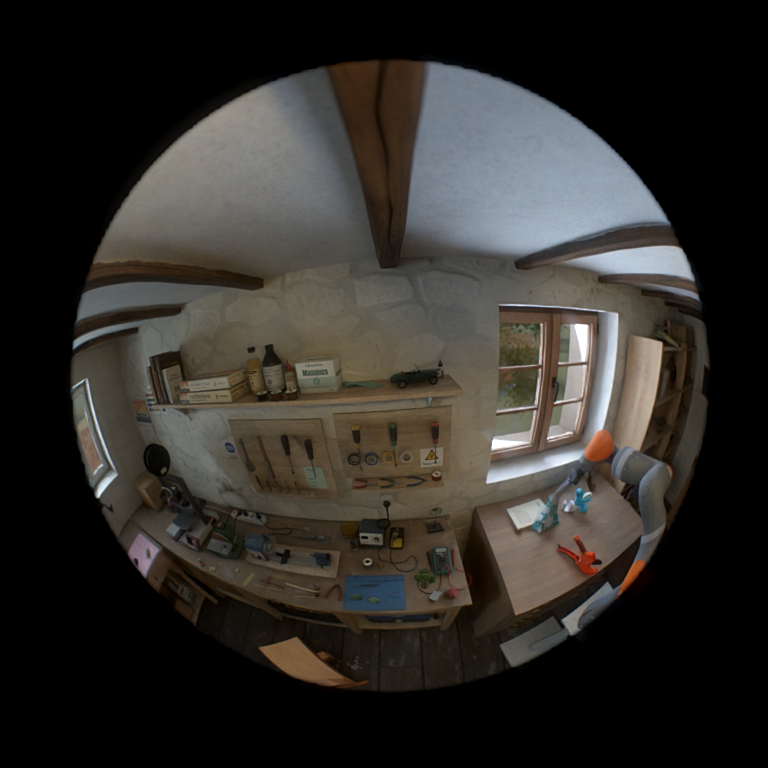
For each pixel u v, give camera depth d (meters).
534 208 0.331
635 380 0.846
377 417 0.993
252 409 1.010
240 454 1.060
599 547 0.569
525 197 0.294
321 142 0.164
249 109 0.061
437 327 0.913
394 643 0.759
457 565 0.827
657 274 0.394
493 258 0.831
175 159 0.066
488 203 0.350
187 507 0.960
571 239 0.453
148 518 0.773
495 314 0.895
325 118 0.120
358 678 0.371
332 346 0.932
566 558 0.622
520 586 0.583
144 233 0.167
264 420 1.002
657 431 0.813
